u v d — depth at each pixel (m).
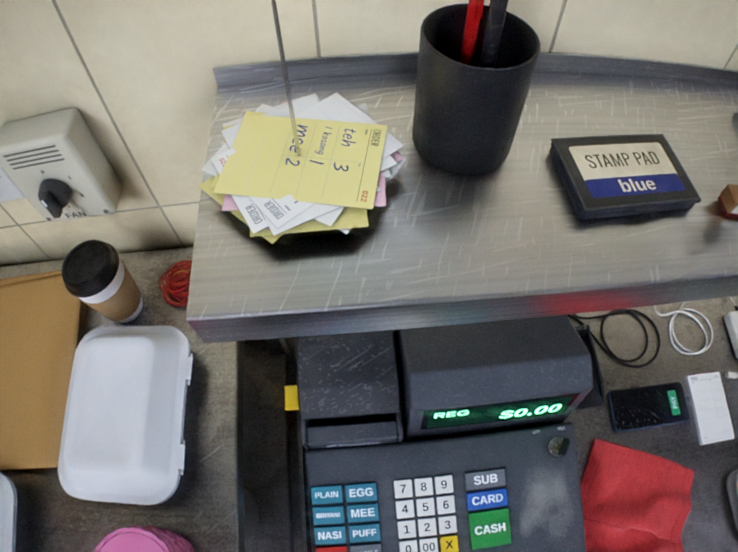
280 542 0.724
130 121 0.423
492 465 0.576
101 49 0.348
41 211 0.454
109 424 0.424
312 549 0.546
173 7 0.328
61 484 0.421
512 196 0.342
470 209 0.336
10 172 0.397
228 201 0.314
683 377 0.784
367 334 0.598
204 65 0.381
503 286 0.308
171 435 0.449
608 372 0.793
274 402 0.835
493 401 0.531
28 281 0.552
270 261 0.317
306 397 0.566
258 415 0.824
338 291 0.306
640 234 0.327
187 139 0.454
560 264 0.315
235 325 0.309
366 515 0.554
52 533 0.428
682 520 0.658
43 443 0.457
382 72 0.405
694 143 0.374
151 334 0.489
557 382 0.533
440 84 0.290
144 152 0.461
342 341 0.593
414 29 0.371
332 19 0.357
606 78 0.410
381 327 0.331
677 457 0.718
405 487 0.564
